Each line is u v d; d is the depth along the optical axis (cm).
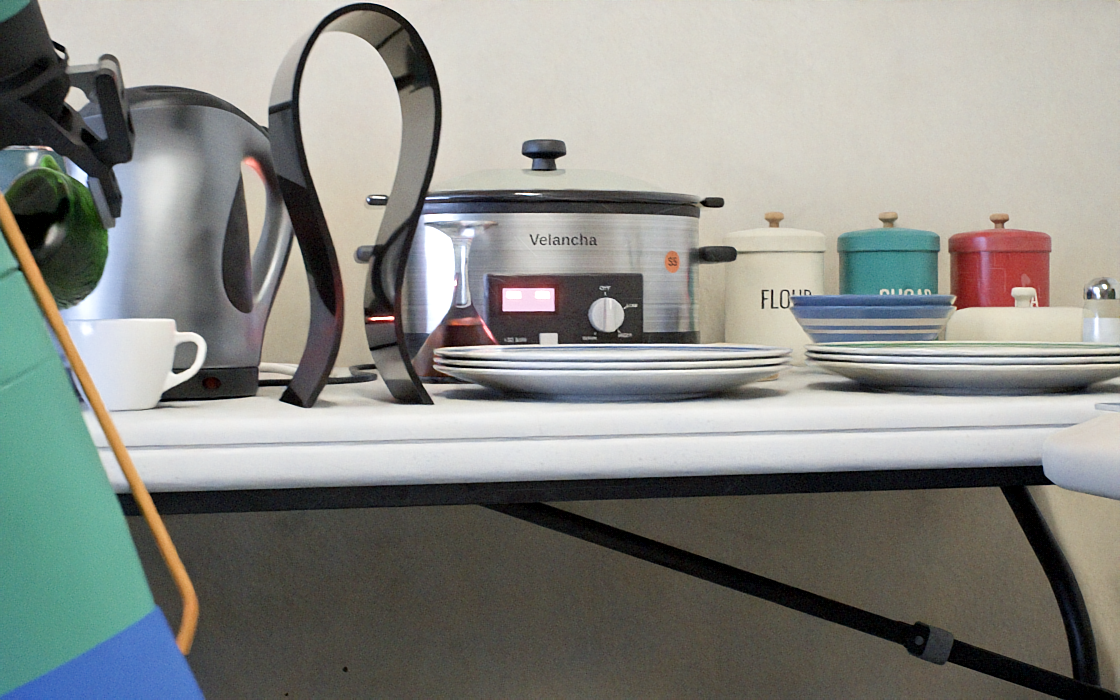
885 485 103.1
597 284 142.0
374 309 107.0
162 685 51.5
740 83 183.9
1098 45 194.7
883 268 166.8
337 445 93.5
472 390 120.9
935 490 190.4
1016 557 193.1
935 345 134.5
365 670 174.6
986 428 103.3
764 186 184.8
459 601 177.0
